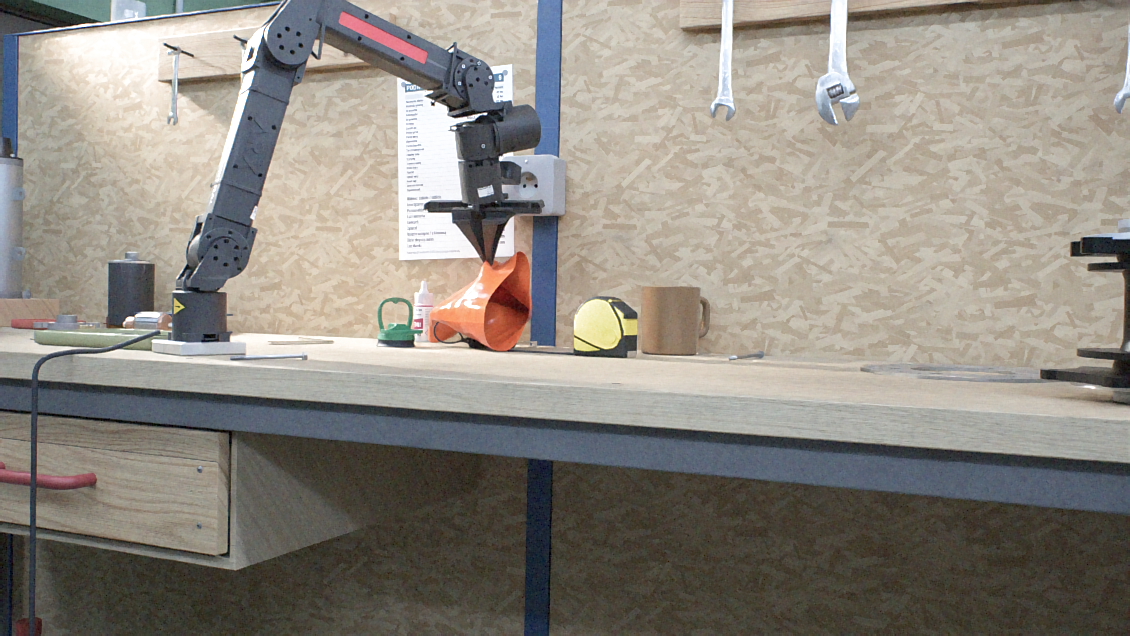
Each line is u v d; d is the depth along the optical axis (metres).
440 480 1.497
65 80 1.998
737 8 1.431
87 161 1.975
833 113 1.333
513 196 1.538
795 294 1.421
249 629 1.821
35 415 1.128
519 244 1.596
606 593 1.540
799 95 1.417
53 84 2.011
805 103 1.414
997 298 1.316
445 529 1.654
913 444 0.784
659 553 1.506
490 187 1.401
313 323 1.758
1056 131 1.287
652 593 1.511
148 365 1.104
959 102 1.333
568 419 0.902
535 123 1.416
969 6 1.327
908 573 1.363
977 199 1.325
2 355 1.197
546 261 1.573
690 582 1.487
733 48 1.455
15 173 1.910
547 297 1.572
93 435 1.166
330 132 1.741
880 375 1.097
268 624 1.803
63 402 1.185
